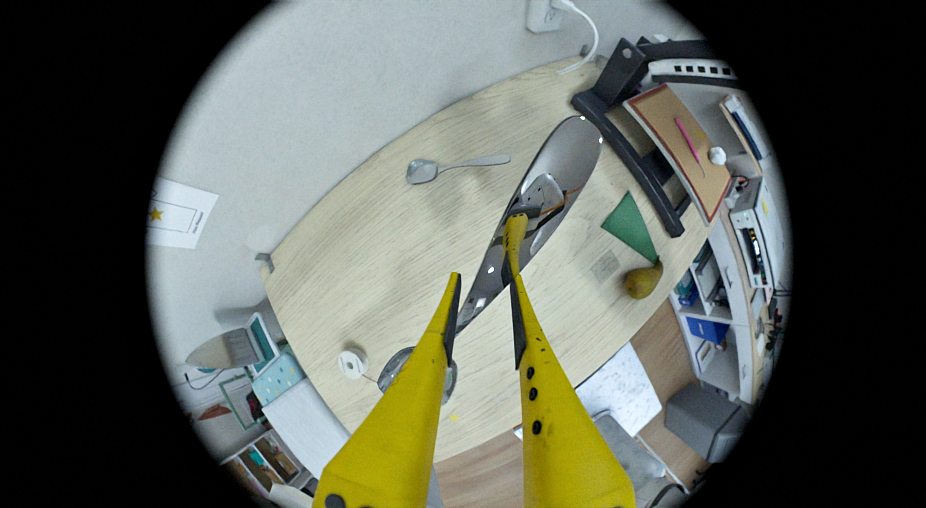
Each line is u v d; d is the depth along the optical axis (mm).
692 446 686
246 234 301
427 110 391
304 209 395
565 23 282
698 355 1041
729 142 501
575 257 375
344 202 404
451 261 385
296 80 166
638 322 359
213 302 319
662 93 269
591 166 59
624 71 258
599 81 328
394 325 381
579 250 376
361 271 392
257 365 443
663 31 342
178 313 210
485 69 356
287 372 425
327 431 404
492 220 387
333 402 374
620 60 245
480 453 1183
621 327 360
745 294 496
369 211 400
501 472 1158
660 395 1135
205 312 306
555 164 60
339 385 377
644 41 207
